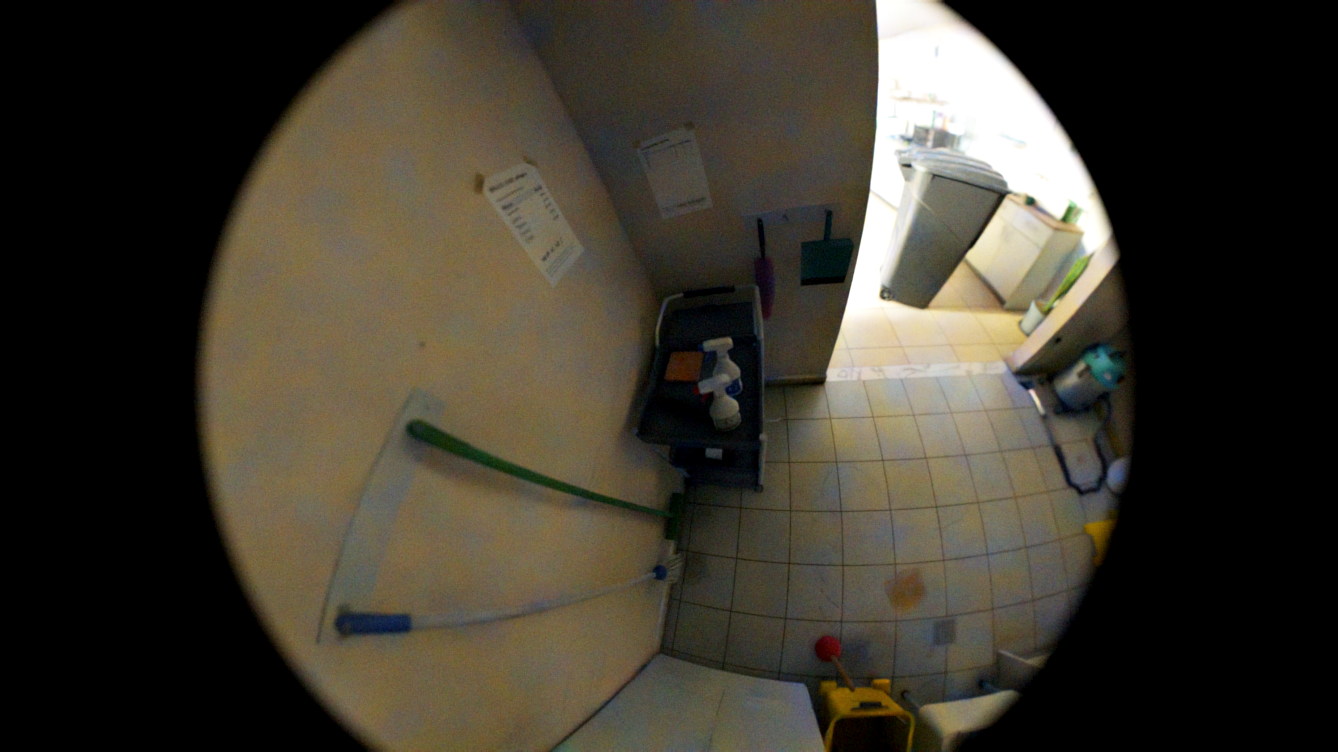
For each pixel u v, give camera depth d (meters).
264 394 0.106
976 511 0.794
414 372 0.289
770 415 1.614
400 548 0.232
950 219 0.932
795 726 0.441
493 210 0.399
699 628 1.044
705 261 1.018
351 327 0.202
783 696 0.623
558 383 0.596
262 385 0.104
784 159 0.608
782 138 0.555
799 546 1.126
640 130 0.605
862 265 2.059
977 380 1.114
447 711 0.183
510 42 0.306
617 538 0.791
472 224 0.362
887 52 1.413
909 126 1.849
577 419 0.657
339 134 0.122
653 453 1.122
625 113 0.560
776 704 0.575
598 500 0.624
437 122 0.246
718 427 0.765
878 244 2.148
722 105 0.510
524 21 0.299
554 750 0.302
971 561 0.688
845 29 0.249
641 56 0.412
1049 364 0.795
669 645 1.027
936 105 1.208
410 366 0.283
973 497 0.837
